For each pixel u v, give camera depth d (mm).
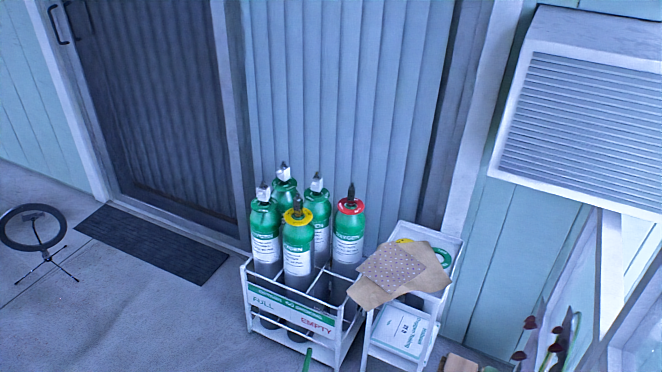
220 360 1846
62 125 2377
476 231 1577
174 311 2026
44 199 2602
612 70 903
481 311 1768
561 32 976
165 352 1867
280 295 1703
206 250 2312
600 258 1049
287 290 1706
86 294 2085
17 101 2447
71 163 2543
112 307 2033
